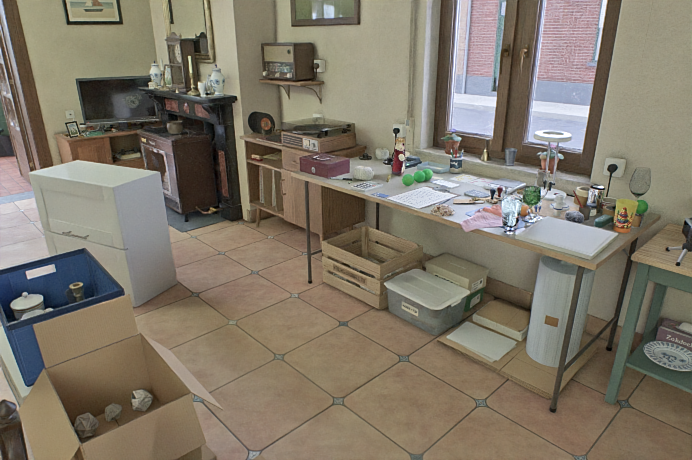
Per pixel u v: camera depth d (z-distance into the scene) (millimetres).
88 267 1993
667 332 2168
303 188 3470
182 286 3200
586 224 2110
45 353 1469
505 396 2198
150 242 2971
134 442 1266
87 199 2806
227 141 4053
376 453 1905
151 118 5216
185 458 1426
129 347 1639
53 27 4730
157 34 4655
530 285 2843
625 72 2188
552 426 2023
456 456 1886
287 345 2581
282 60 3660
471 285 2818
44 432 1313
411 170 2973
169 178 4232
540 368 2337
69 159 4821
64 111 5002
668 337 2170
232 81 3905
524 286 2874
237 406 2155
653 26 2061
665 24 2027
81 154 4803
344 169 2890
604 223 2038
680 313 2284
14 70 4712
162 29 4553
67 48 4863
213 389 2261
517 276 2892
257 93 3974
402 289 2751
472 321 2730
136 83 5049
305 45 3575
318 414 2109
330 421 2067
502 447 1923
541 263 2279
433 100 3129
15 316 1765
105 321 1571
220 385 2287
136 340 1649
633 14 2103
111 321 1584
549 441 1949
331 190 3392
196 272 3389
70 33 4845
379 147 3436
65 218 2970
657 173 2202
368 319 2811
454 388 2253
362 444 1948
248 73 3868
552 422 2044
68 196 2879
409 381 2303
